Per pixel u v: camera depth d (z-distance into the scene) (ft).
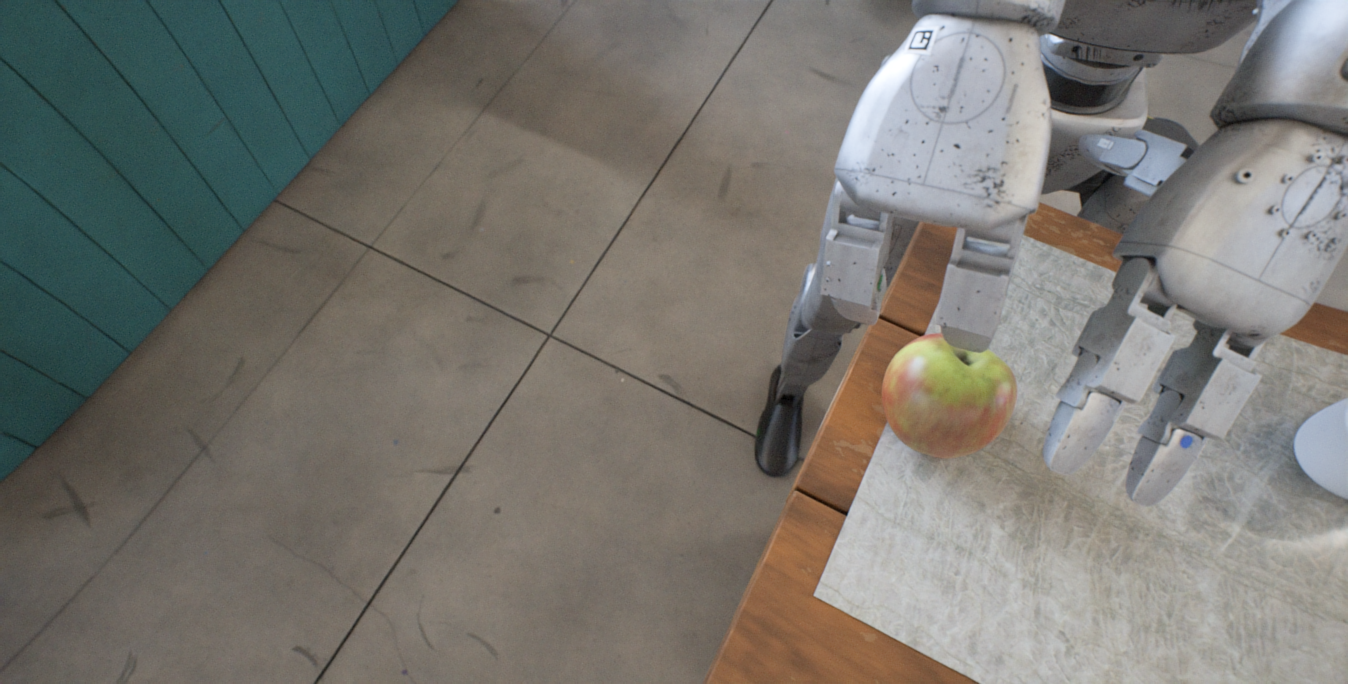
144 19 3.717
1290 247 1.143
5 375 3.885
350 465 4.284
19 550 4.076
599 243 4.945
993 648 1.436
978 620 1.458
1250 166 1.109
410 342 4.621
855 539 1.523
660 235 4.976
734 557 4.080
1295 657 1.442
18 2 3.304
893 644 1.443
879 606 1.468
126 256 4.162
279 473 4.261
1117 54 1.971
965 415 1.424
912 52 1.102
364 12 4.955
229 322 4.669
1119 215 2.327
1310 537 1.536
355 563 4.052
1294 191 1.119
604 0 5.910
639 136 5.333
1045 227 1.859
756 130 5.364
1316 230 1.145
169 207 4.269
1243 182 1.101
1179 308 1.188
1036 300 1.765
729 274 4.851
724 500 4.213
